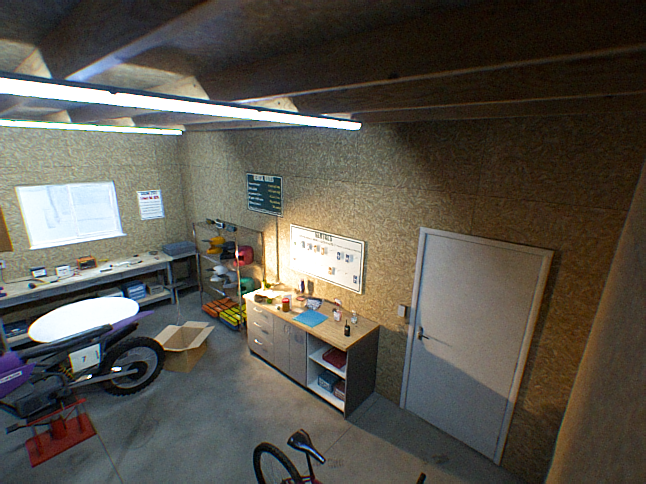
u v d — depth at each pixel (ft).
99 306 13.569
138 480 8.975
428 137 8.983
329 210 12.048
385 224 10.536
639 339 2.293
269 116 5.548
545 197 7.466
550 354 8.102
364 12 2.692
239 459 9.649
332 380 11.872
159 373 12.078
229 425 10.820
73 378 10.008
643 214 4.078
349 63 3.322
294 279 14.332
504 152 7.825
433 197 9.257
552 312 7.873
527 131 7.425
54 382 9.613
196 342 13.272
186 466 9.399
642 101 4.700
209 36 3.368
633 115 6.235
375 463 9.625
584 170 6.898
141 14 1.976
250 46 3.667
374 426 10.917
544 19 2.228
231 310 16.546
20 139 14.006
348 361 10.434
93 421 10.849
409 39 2.867
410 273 10.303
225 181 16.368
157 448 9.937
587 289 7.309
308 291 13.865
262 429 10.697
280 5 2.598
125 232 17.939
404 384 11.381
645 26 1.928
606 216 6.820
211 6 1.561
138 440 10.191
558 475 5.130
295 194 13.102
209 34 3.308
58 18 2.979
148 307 18.572
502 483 9.130
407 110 7.085
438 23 2.681
